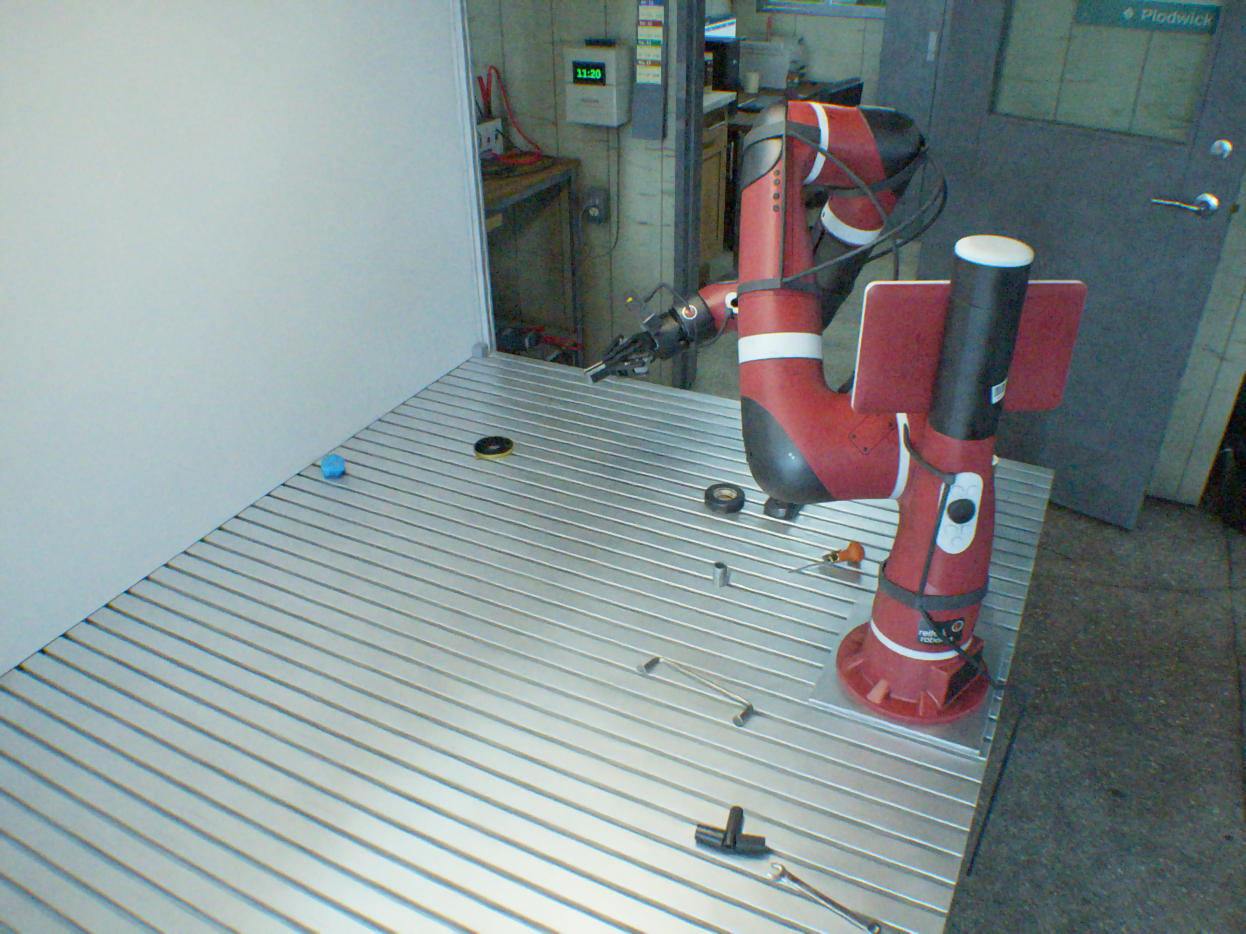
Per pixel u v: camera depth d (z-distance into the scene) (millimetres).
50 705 1276
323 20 1577
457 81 1927
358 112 1709
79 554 1401
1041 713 2205
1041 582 2629
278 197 1591
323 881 1047
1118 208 2464
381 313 1910
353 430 1919
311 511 1689
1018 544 1587
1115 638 2424
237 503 1677
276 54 1507
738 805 1139
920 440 1146
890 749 1209
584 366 3757
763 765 1202
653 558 1564
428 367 2097
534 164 3215
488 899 1031
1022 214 2644
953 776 1176
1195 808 1956
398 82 1783
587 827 1112
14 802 1147
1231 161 2238
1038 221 2622
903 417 1153
